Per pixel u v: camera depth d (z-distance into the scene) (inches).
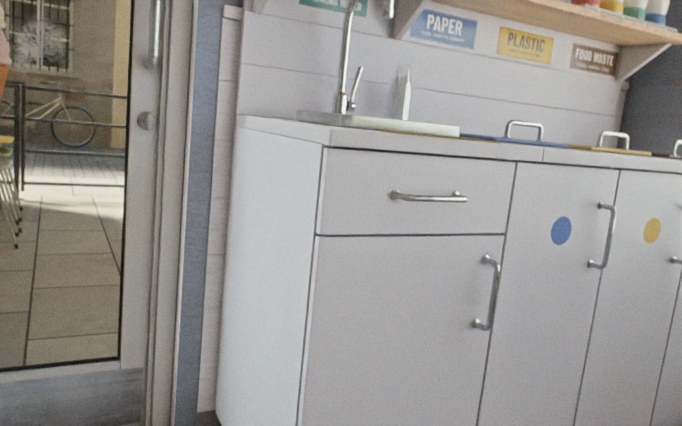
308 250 39.13
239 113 54.76
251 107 55.20
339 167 37.52
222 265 58.26
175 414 59.25
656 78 78.23
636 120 80.82
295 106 57.31
